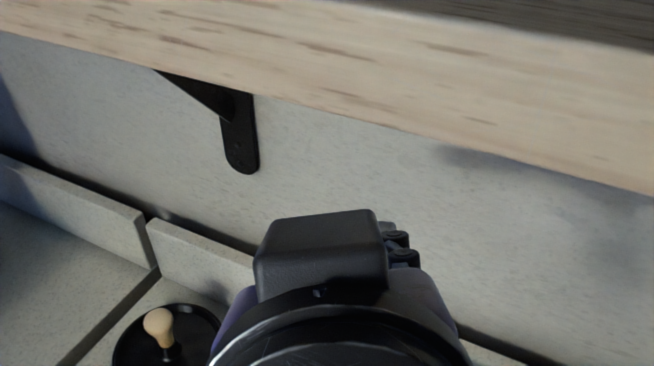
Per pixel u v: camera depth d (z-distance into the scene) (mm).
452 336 108
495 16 61
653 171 59
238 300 141
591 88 57
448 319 118
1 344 582
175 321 585
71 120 626
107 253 701
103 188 693
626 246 360
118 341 557
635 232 350
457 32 61
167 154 568
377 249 110
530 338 466
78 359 593
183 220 639
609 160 61
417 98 69
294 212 521
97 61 528
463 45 61
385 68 68
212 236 629
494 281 444
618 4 65
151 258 668
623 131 58
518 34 58
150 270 676
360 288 109
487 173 381
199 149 534
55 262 688
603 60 55
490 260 432
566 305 421
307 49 73
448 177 400
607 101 57
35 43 563
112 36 91
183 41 84
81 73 555
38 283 658
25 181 700
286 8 70
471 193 399
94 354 572
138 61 92
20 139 729
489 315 474
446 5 64
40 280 662
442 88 66
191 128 519
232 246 620
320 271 110
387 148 412
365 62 69
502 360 455
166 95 507
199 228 632
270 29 74
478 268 444
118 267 680
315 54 73
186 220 636
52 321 609
